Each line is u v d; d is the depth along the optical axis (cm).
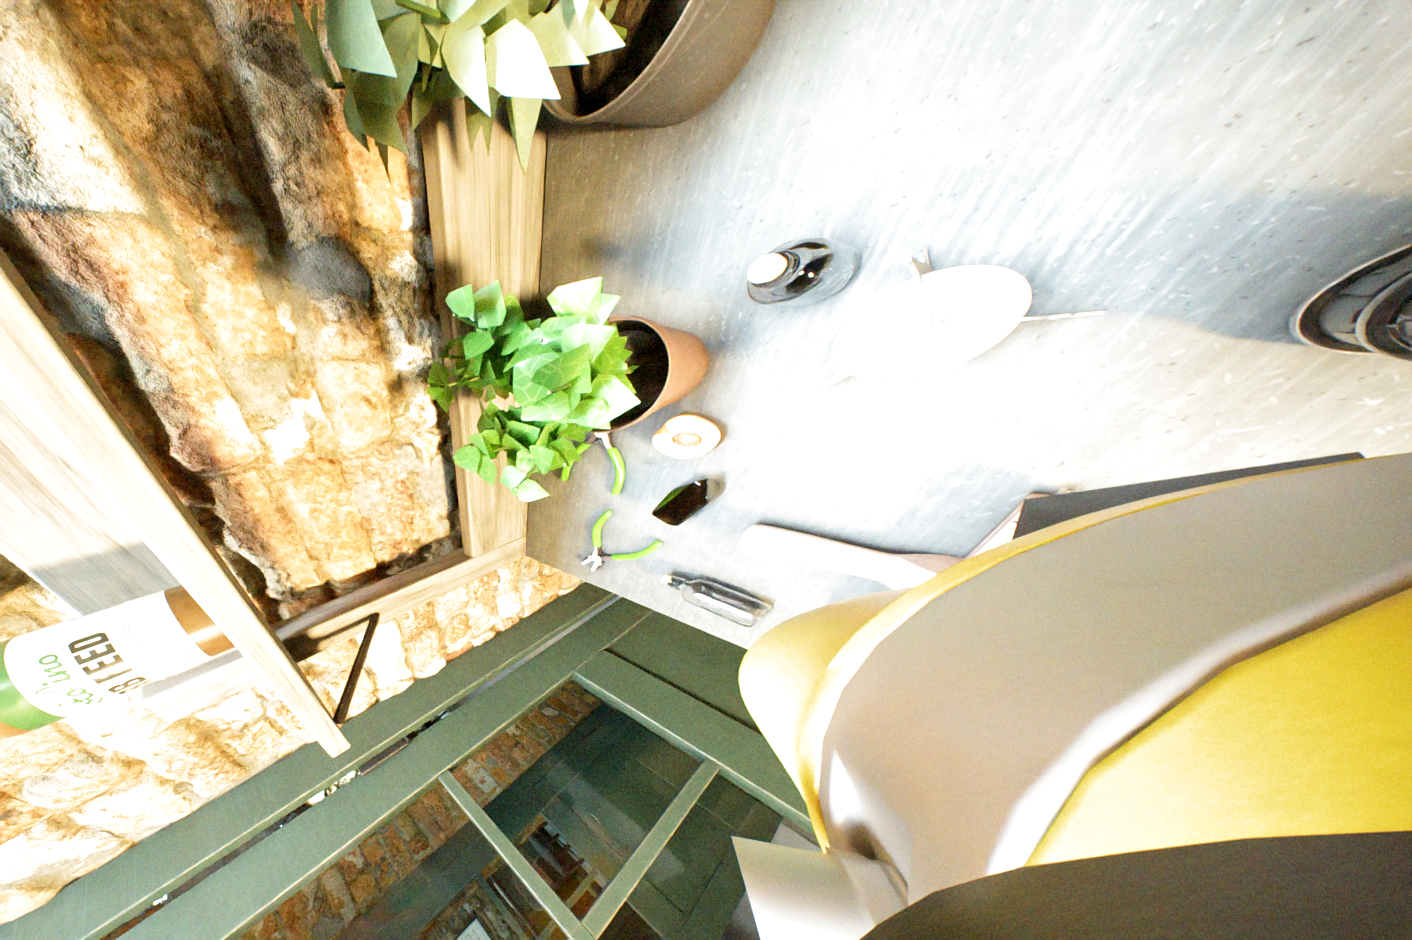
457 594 73.5
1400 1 12.6
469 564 57.7
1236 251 16.1
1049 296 19.6
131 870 53.5
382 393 43.4
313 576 50.6
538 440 24.9
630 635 95.7
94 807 49.0
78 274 26.1
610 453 42.4
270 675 25.1
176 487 36.0
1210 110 15.2
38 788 43.3
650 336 28.2
